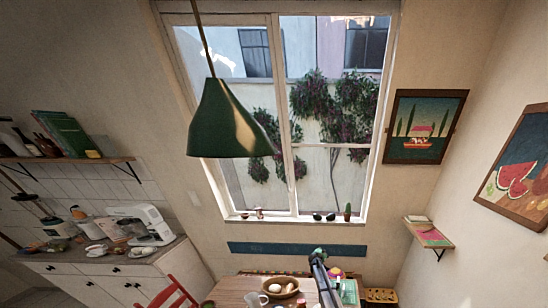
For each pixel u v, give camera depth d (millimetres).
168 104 1107
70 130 1137
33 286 2398
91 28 919
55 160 1171
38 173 1408
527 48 742
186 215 1614
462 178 1086
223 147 492
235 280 1453
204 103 483
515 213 750
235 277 1483
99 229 1598
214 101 479
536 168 680
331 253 1823
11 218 1717
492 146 889
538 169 673
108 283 1608
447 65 962
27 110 1151
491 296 867
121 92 1078
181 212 1595
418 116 1097
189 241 1786
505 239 807
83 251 1474
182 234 1731
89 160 1164
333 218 1598
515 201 754
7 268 2174
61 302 2288
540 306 666
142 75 1026
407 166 1291
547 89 667
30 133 1234
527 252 716
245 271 2010
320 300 742
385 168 1305
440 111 1078
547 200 642
